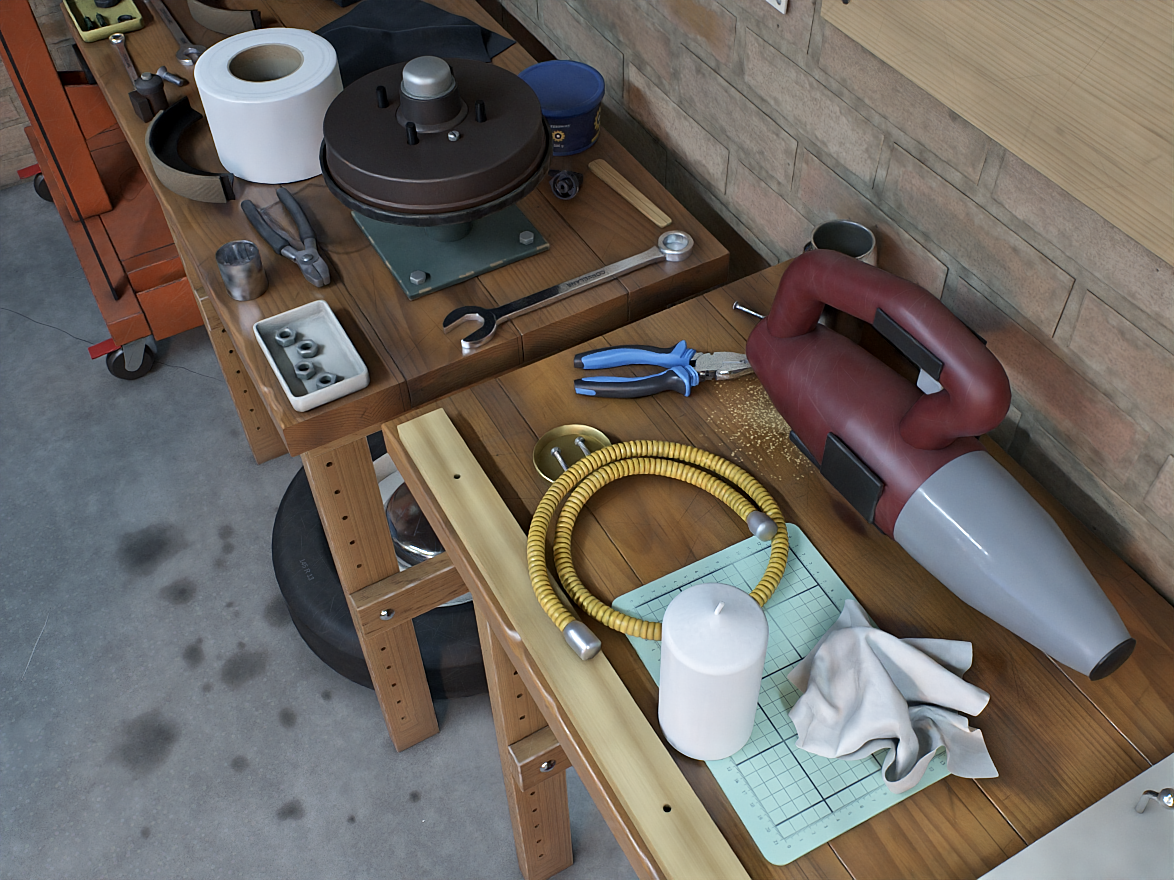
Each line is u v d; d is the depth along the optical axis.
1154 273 0.812
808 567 0.941
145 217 2.362
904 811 0.807
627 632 0.894
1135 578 0.932
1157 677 0.872
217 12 1.505
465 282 1.188
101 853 1.667
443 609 1.778
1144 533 0.920
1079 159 0.807
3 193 2.719
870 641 0.826
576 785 1.719
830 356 0.967
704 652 0.743
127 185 2.436
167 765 1.754
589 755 0.839
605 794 0.819
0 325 2.415
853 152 1.063
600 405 1.069
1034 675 0.875
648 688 0.874
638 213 1.258
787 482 1.004
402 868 1.643
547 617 0.896
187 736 1.786
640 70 1.368
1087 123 0.789
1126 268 0.832
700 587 0.778
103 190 2.339
